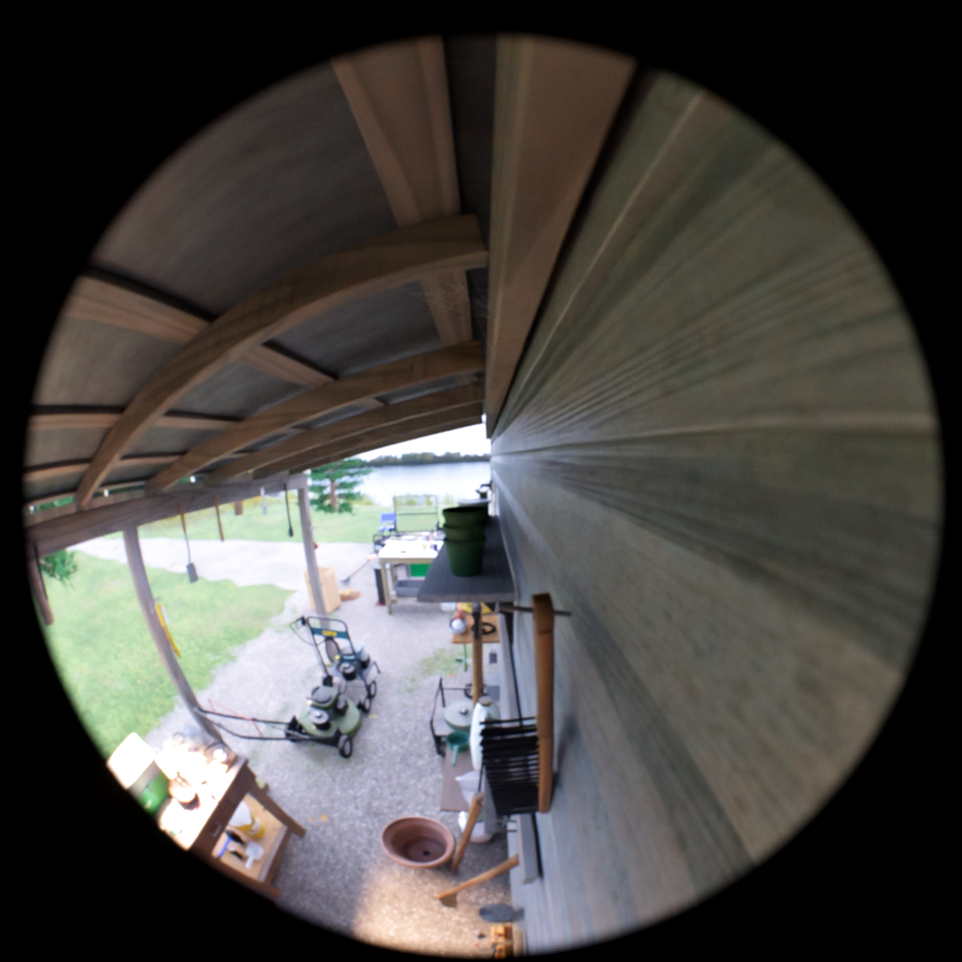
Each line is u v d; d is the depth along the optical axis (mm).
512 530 786
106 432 340
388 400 1460
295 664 2711
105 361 168
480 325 817
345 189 211
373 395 909
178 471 919
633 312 107
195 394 552
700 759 51
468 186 266
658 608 103
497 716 930
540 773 207
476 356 888
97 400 217
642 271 91
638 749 95
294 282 319
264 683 2234
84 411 182
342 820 955
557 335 259
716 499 80
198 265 192
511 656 882
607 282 148
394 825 879
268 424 905
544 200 105
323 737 1435
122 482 709
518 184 94
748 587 55
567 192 96
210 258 198
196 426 715
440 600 620
